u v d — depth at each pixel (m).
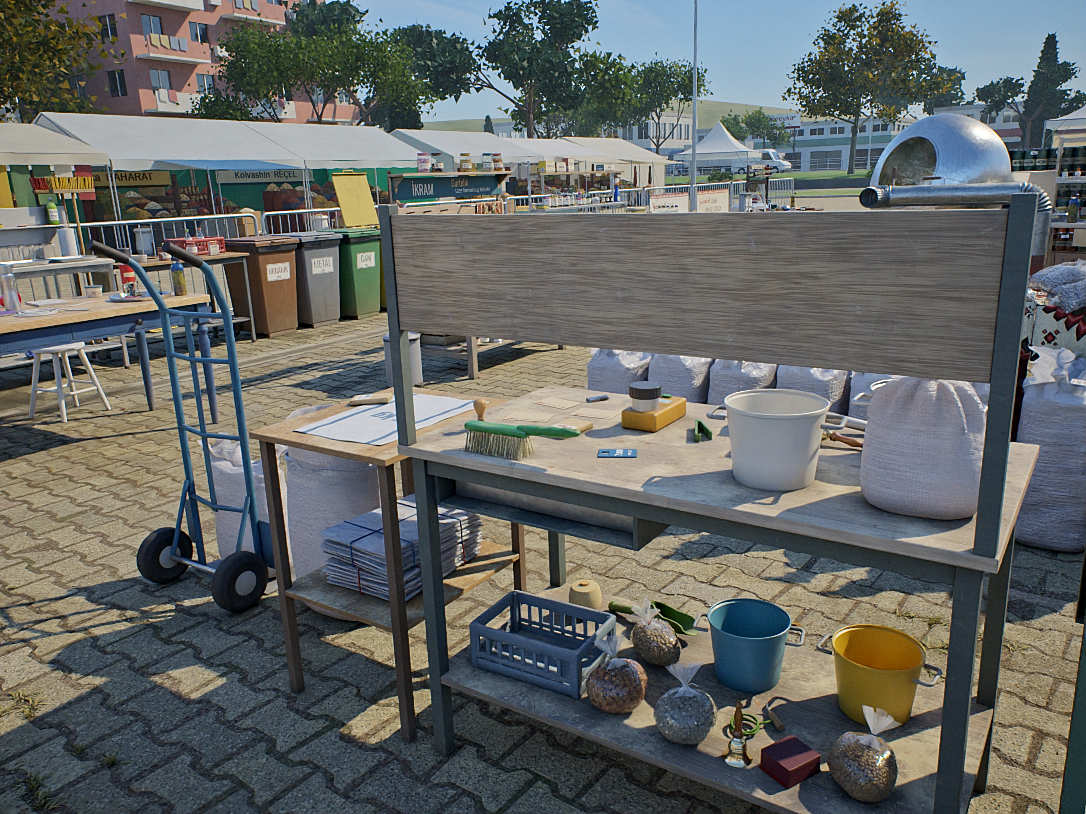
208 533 3.510
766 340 1.374
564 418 2.061
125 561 3.271
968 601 1.314
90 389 5.438
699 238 1.395
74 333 4.379
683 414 2.030
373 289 8.973
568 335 1.583
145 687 2.440
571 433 1.702
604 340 1.542
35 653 2.644
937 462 1.362
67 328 4.351
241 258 7.563
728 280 1.385
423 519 1.944
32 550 3.410
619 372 3.876
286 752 2.140
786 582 2.921
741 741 1.707
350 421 2.242
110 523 3.653
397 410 1.875
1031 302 3.343
